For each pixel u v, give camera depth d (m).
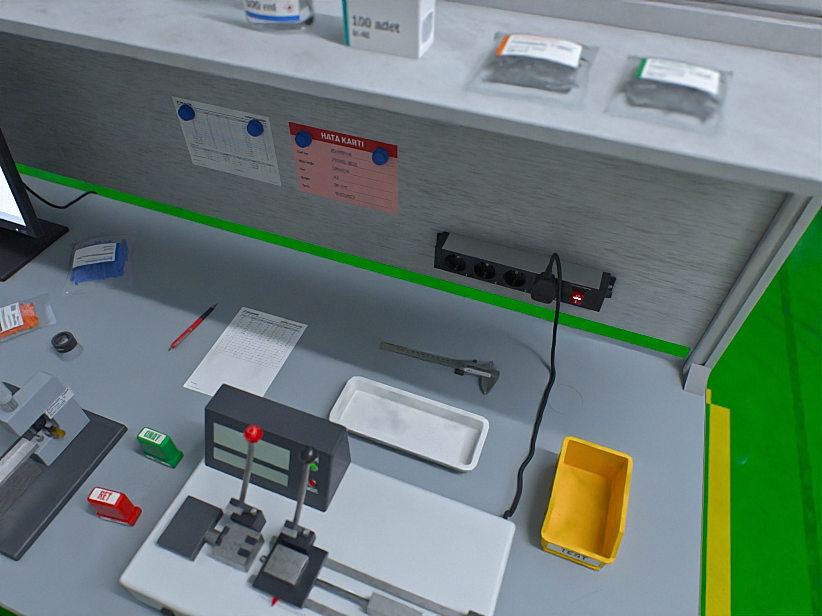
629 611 0.783
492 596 0.710
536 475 0.919
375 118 0.936
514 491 0.900
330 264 1.257
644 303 0.998
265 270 1.240
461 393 1.026
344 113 0.952
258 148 1.077
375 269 2.500
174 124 1.114
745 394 2.072
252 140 1.068
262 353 1.080
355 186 1.054
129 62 1.046
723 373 2.136
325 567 0.731
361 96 0.576
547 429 0.978
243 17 0.694
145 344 1.093
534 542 0.845
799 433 1.963
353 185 1.054
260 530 0.757
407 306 1.173
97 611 0.773
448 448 0.947
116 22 0.677
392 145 0.961
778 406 2.039
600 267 0.979
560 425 0.984
